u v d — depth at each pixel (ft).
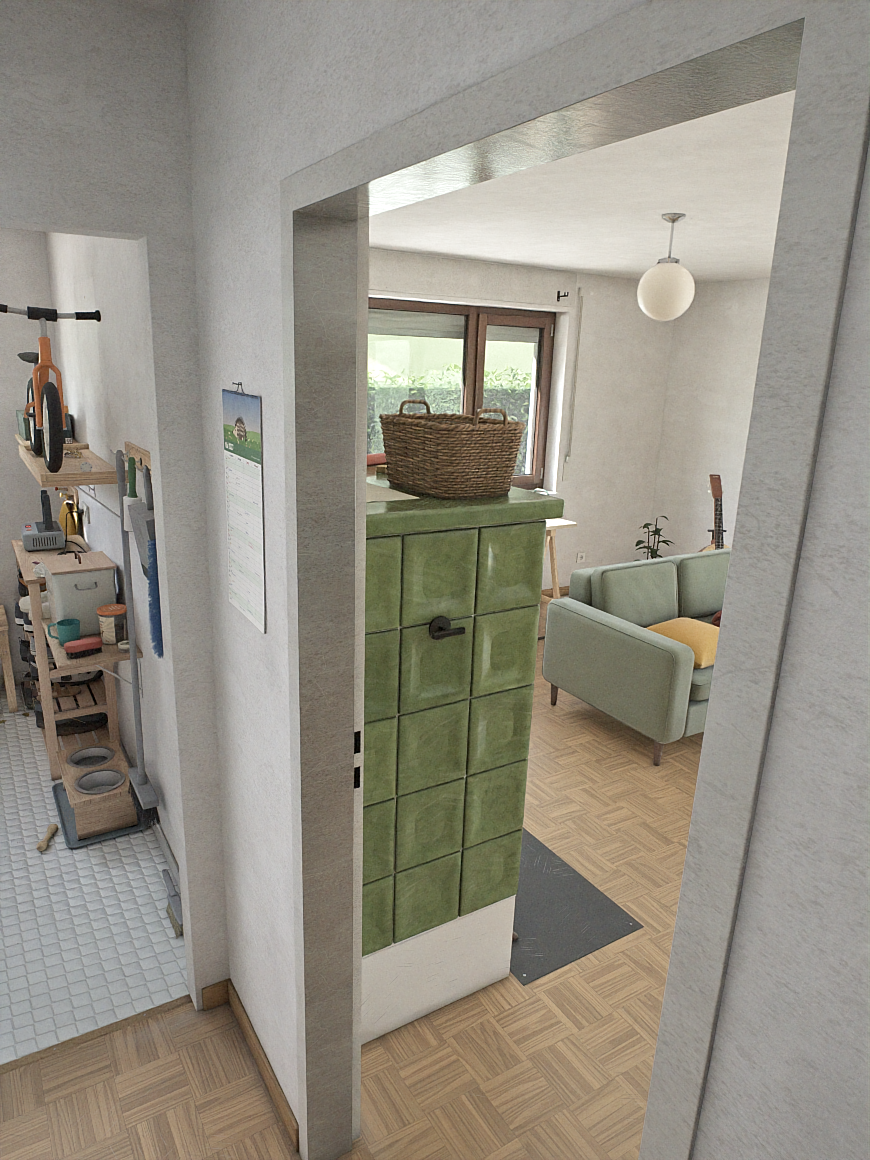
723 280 18.355
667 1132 2.274
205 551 5.958
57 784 10.540
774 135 7.041
